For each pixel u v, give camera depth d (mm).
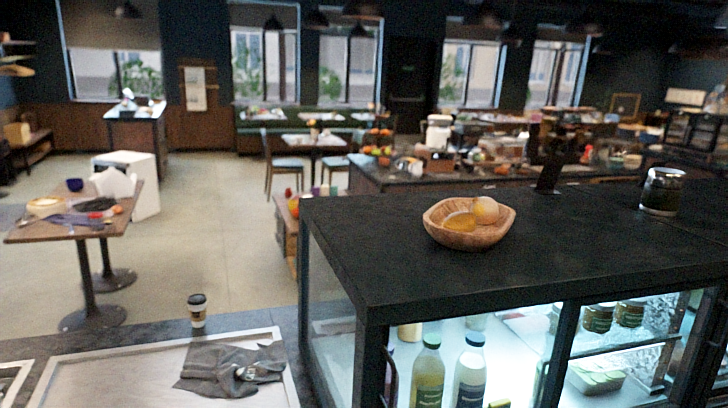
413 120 9493
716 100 9327
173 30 7438
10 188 5754
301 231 1353
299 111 8386
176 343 1496
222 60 7802
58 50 7047
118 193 3281
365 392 869
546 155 4268
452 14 8806
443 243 1052
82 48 7184
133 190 3335
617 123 9369
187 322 1616
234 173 6974
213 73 7815
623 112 10871
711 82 9940
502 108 9822
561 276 951
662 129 8179
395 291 855
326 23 5346
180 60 7595
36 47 6950
